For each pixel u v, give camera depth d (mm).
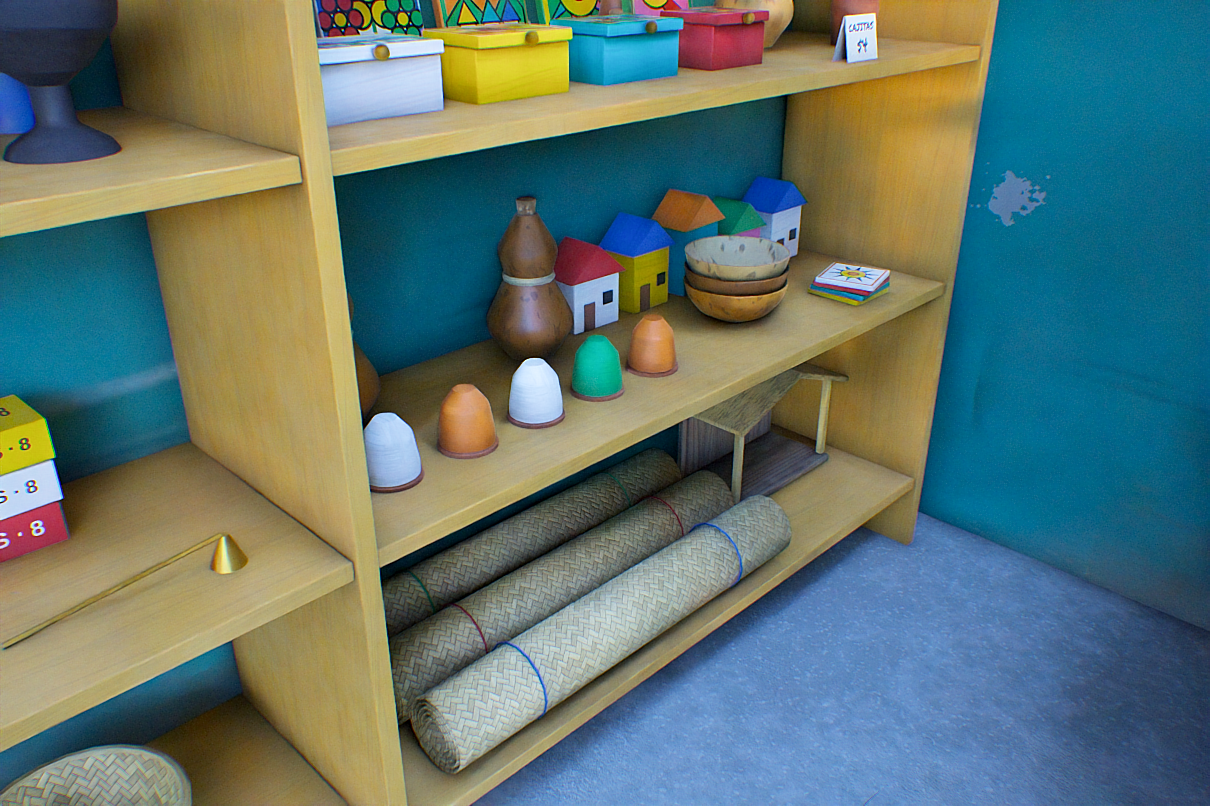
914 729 1382
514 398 1121
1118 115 1438
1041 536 1730
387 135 803
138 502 976
